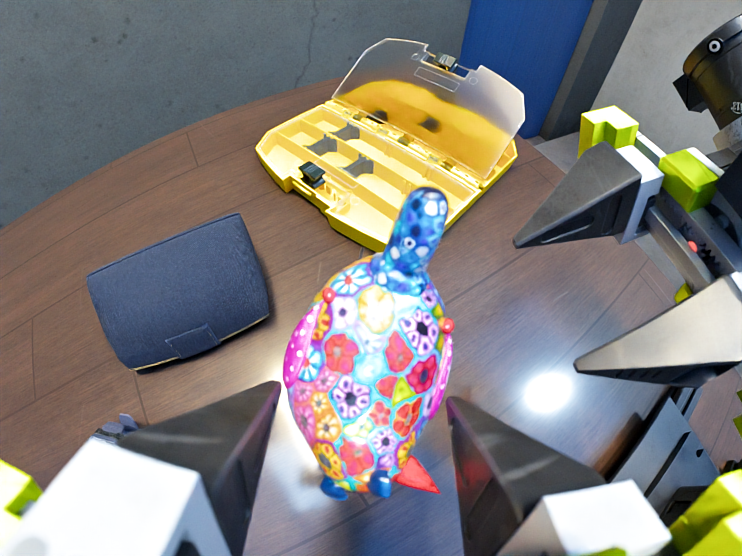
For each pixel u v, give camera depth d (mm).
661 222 102
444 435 262
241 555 59
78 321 298
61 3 318
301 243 364
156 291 242
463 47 990
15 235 365
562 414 269
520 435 78
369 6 668
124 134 600
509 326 318
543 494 52
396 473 89
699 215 86
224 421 72
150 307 240
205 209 389
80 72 434
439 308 105
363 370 92
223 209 390
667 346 69
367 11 678
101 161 608
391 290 98
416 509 228
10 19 279
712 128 1072
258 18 570
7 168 450
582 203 105
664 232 102
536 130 1729
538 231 113
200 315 258
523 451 70
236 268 269
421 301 100
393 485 239
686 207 88
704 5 797
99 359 278
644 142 114
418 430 99
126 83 516
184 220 379
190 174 427
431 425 267
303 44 681
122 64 480
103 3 366
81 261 342
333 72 793
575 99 1542
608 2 972
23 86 372
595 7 1035
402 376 94
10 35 296
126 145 624
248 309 281
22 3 275
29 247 352
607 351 80
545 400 277
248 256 279
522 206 412
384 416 91
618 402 272
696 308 66
